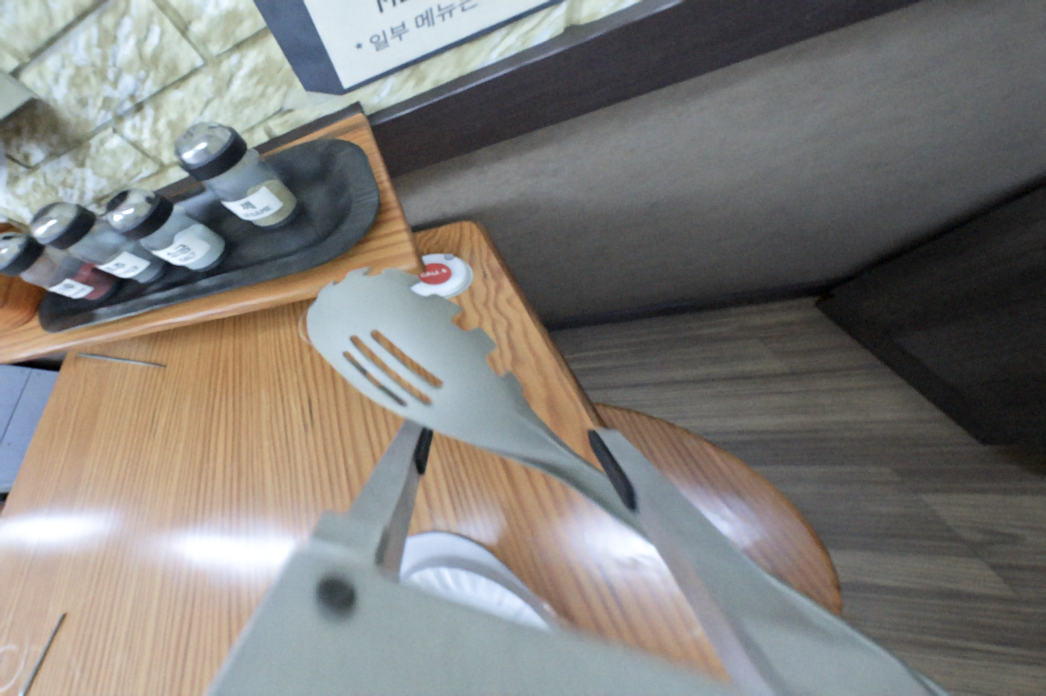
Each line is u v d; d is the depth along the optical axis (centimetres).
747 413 66.8
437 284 35.1
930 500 53.6
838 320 67.0
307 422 35.2
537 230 47.5
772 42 23.7
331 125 28.4
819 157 36.2
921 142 34.7
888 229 49.8
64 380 58.9
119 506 40.1
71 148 33.3
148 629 31.5
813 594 32.1
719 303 73.4
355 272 13.2
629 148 34.3
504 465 26.2
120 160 34.0
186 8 22.4
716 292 70.3
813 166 37.4
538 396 27.6
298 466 33.2
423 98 27.7
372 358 35.7
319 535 7.6
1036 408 46.1
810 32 23.1
